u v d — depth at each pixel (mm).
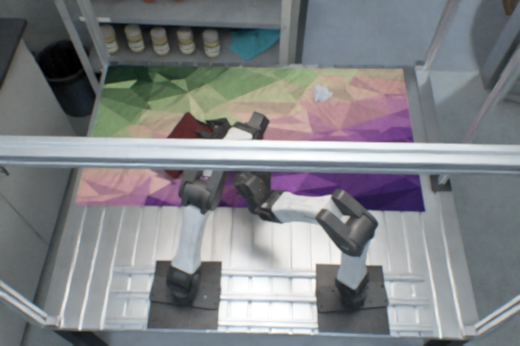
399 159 625
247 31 2328
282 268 1474
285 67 1907
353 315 1398
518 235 2362
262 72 1893
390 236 1549
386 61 2924
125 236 1549
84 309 1446
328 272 1462
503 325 1269
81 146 643
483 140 2637
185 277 1308
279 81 1870
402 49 2972
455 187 2493
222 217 1582
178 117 1784
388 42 3002
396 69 1898
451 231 1558
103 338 1892
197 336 1895
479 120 1334
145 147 641
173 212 1591
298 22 2462
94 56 2272
